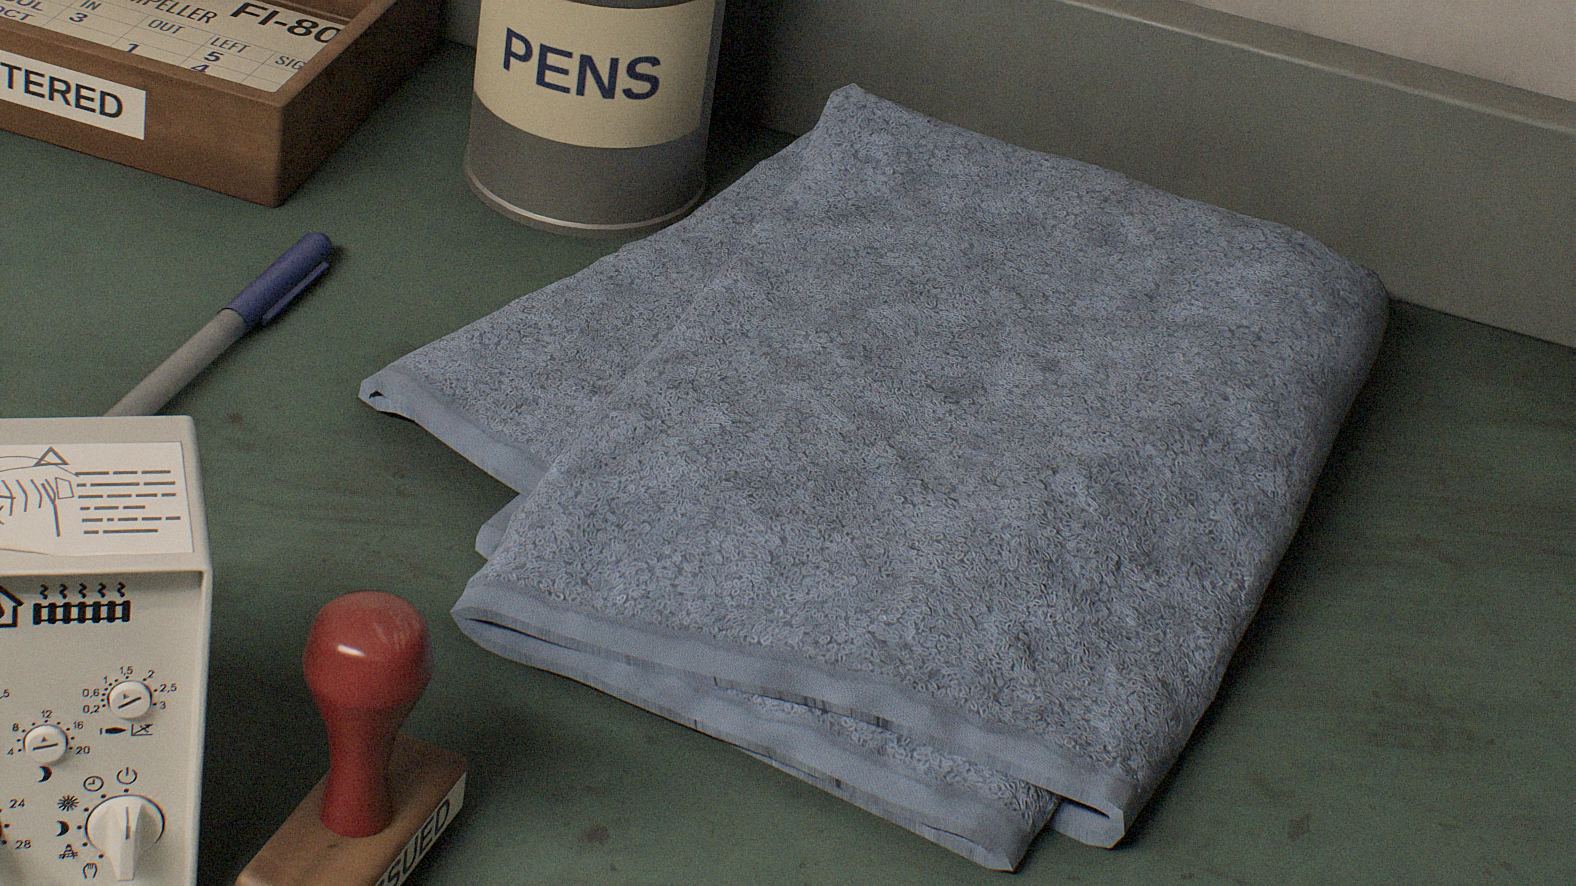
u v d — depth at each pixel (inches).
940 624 31.79
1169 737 31.73
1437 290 40.00
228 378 35.92
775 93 41.83
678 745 31.55
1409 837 31.66
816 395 34.65
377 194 39.60
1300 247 37.93
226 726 31.01
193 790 28.16
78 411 35.06
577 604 32.25
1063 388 35.26
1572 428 38.28
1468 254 39.68
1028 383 35.33
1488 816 32.07
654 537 32.67
